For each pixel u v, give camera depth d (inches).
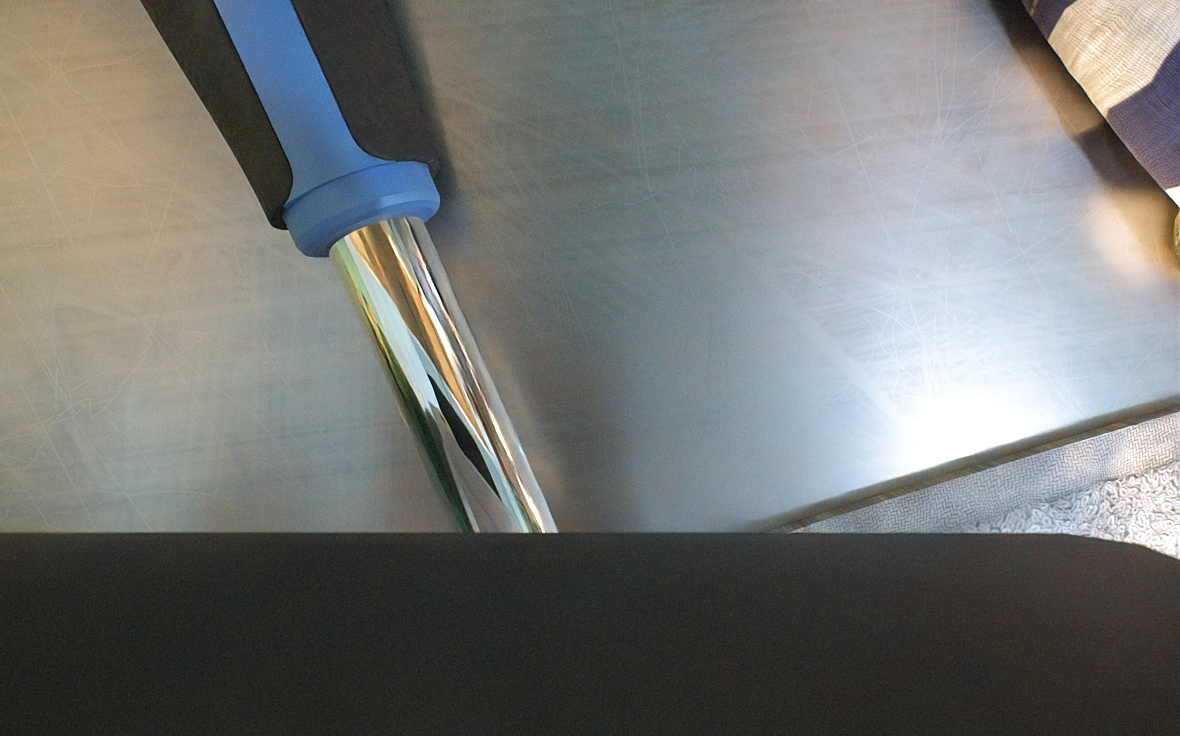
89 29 4.92
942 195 5.37
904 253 5.40
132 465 5.27
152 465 5.28
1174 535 5.62
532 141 5.16
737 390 5.45
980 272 5.45
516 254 5.25
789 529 5.48
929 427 5.57
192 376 5.22
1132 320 5.56
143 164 5.04
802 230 5.34
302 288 5.19
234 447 5.30
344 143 3.98
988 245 5.43
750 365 5.44
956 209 5.39
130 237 5.09
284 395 5.27
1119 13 4.73
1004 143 5.35
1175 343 5.60
